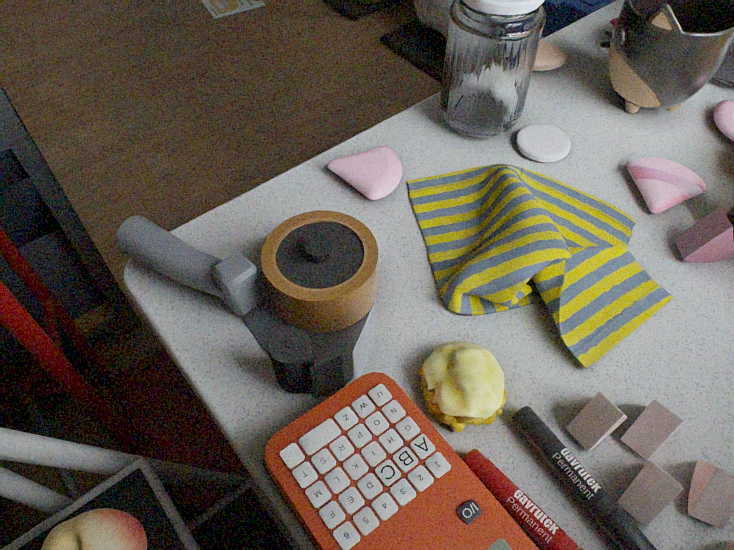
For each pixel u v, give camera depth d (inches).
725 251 21.31
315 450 15.59
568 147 25.13
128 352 52.94
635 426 17.10
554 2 58.08
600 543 15.94
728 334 19.93
